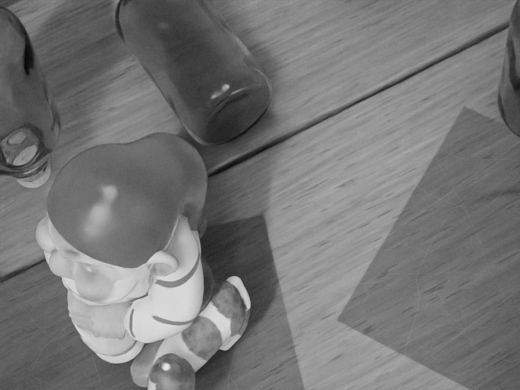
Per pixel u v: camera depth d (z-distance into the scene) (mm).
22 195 529
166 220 390
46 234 404
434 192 515
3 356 496
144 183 385
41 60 559
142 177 385
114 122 541
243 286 460
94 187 381
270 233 512
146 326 425
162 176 392
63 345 497
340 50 549
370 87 540
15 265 514
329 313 494
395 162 522
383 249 505
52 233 395
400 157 523
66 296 506
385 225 510
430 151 523
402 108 534
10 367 494
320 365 485
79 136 540
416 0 558
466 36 548
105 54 558
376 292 497
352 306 495
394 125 530
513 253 500
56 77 554
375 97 537
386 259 503
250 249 510
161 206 387
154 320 424
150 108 543
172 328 425
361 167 522
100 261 386
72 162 391
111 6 569
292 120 535
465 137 525
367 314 493
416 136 527
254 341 492
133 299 431
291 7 561
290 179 522
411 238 506
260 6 563
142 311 426
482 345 483
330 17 557
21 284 510
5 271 514
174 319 422
